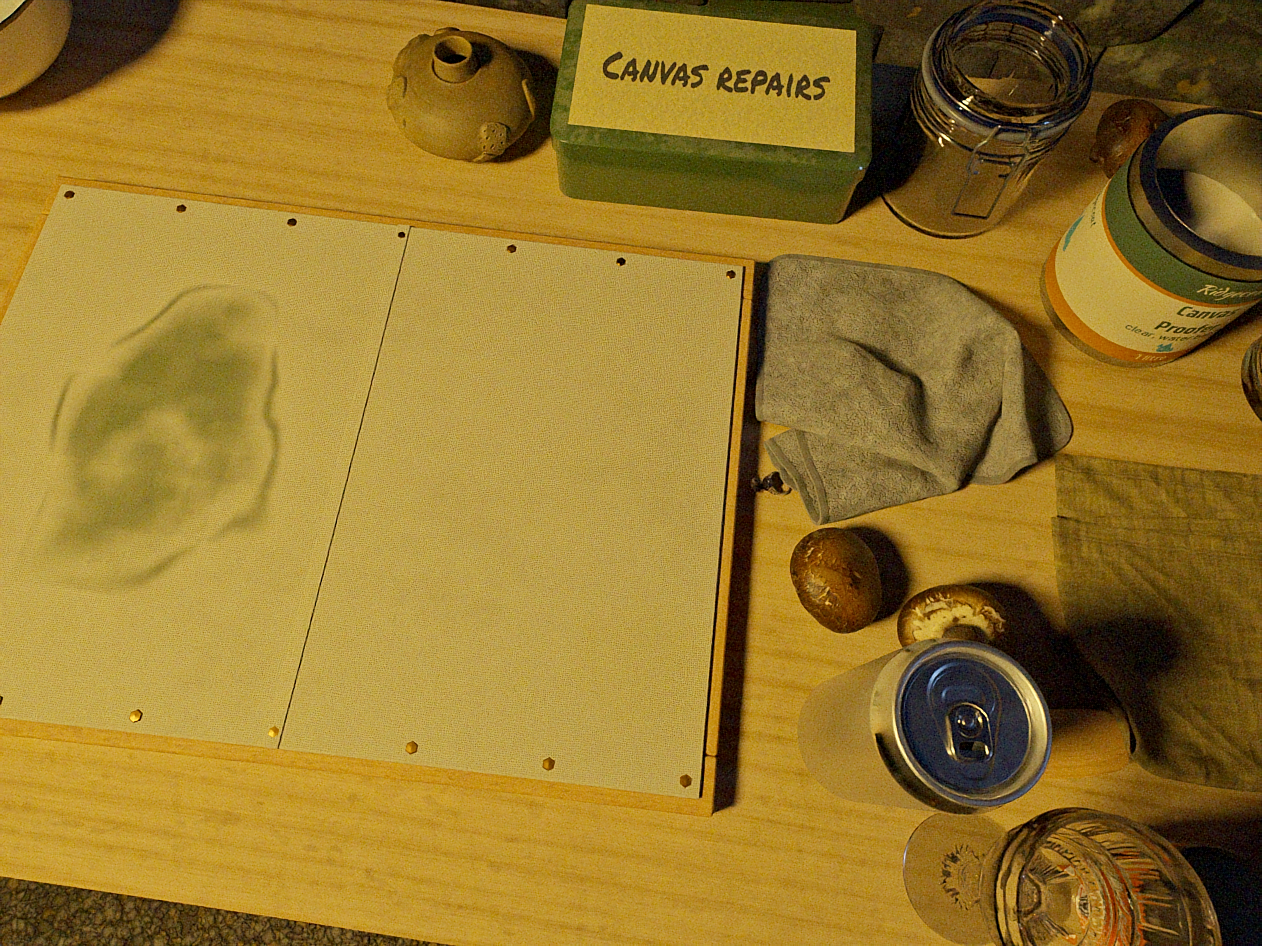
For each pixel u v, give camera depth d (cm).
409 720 43.0
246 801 43.4
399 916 41.8
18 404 48.4
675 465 48.4
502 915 41.9
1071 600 47.8
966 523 49.9
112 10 61.4
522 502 47.3
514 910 42.0
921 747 30.6
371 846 42.8
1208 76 119.6
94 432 47.8
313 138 58.1
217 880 42.1
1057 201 58.3
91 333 50.1
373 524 46.6
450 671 43.9
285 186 56.6
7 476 46.9
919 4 115.8
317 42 61.0
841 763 37.2
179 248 52.3
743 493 50.1
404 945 108.8
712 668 44.7
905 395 50.1
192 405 48.5
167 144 57.5
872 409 49.6
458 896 42.2
